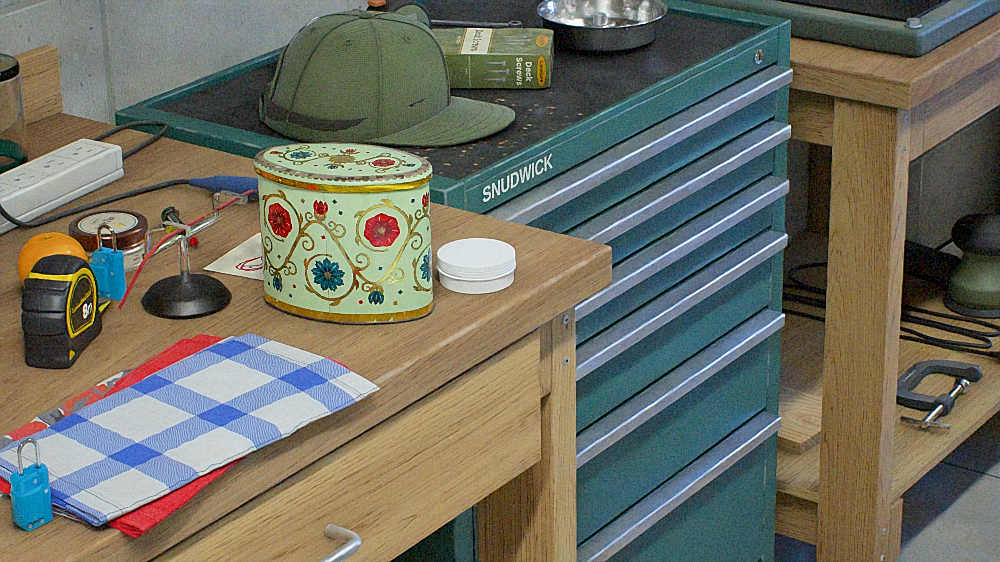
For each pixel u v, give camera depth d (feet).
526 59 8.355
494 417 6.553
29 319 6.054
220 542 5.663
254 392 5.854
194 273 6.691
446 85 7.999
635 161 8.174
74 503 5.338
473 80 8.396
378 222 6.224
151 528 5.318
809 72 9.489
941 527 11.313
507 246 6.618
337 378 5.954
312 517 5.949
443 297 6.500
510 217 7.608
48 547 5.239
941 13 9.679
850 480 10.118
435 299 6.488
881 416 9.916
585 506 8.566
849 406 9.995
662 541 9.119
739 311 9.235
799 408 10.872
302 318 6.384
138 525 5.297
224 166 7.506
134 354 6.186
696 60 8.689
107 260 6.486
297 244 6.303
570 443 7.041
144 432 5.659
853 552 10.235
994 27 9.878
